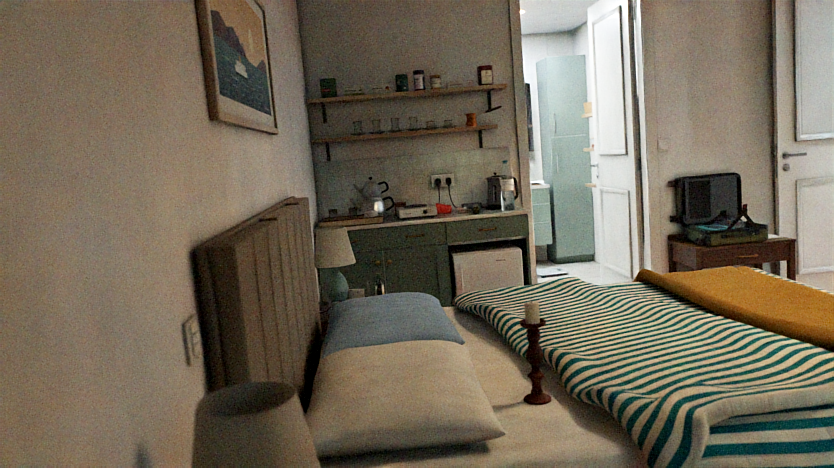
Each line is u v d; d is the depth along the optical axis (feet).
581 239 23.088
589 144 22.719
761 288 9.043
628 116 16.206
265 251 5.749
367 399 5.453
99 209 3.032
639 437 5.022
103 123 3.171
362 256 13.716
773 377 5.775
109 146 3.219
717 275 10.044
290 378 6.448
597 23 17.669
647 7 15.213
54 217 2.596
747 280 9.538
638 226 16.315
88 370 2.769
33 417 2.309
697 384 5.420
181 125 4.522
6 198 2.266
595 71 18.083
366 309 8.406
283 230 6.983
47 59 2.660
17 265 2.297
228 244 4.566
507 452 5.149
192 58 4.992
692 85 15.541
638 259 16.414
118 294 3.161
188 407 4.094
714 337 6.970
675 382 5.848
